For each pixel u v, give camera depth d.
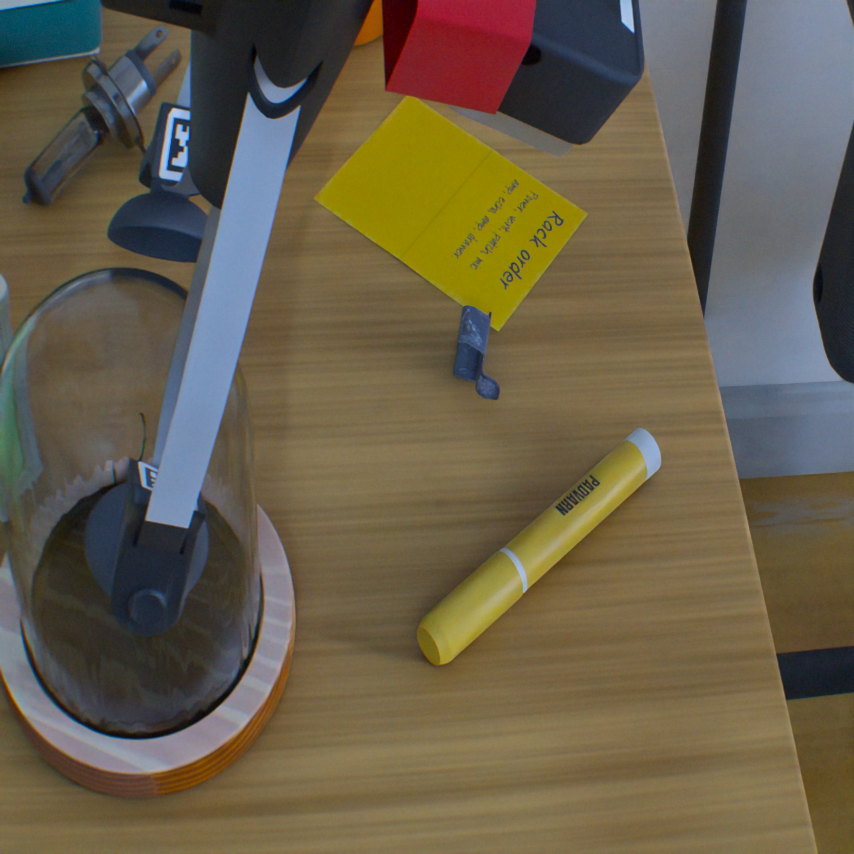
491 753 0.597
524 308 0.718
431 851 0.571
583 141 0.409
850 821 1.459
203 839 0.558
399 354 0.693
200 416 0.421
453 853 0.572
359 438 0.666
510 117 0.403
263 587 0.601
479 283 0.722
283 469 0.652
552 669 0.621
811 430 1.627
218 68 0.374
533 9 0.378
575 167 0.771
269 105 0.373
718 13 1.116
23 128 0.733
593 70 0.390
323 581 0.626
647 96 0.807
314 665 0.605
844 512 1.653
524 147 0.774
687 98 1.345
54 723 0.554
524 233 0.742
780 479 1.664
